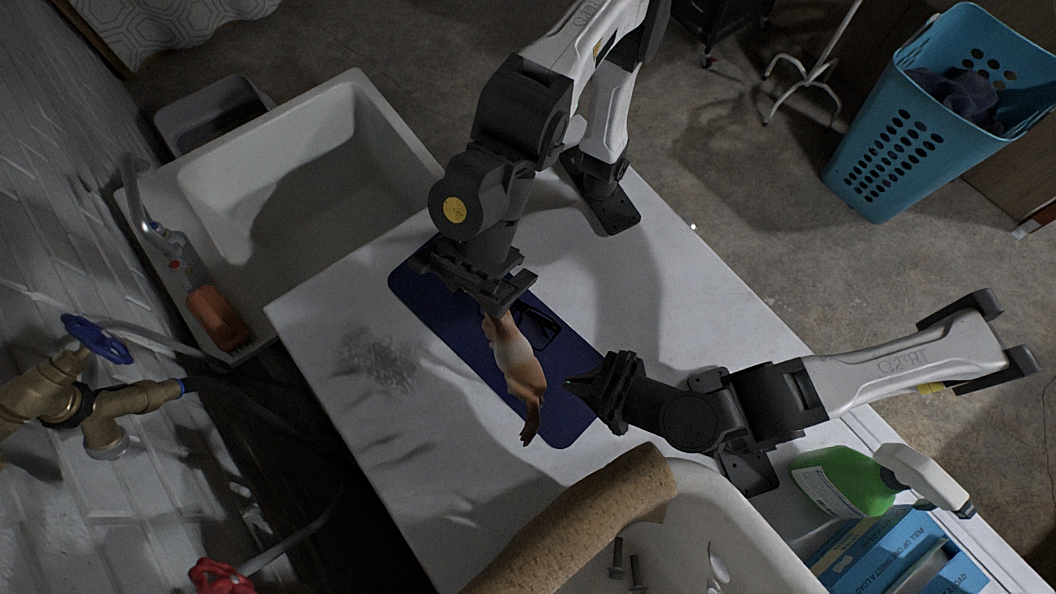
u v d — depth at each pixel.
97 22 2.046
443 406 0.866
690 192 2.173
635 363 0.588
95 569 0.505
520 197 0.533
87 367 0.584
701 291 0.943
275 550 0.628
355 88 1.282
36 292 0.713
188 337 1.093
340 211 1.530
